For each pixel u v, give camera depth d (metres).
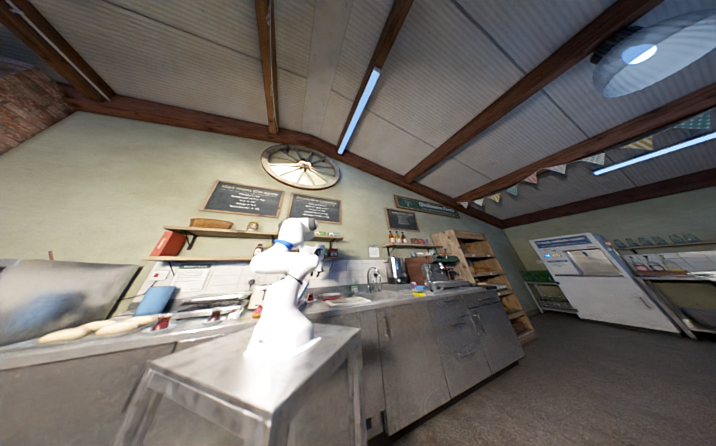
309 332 0.471
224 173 1.676
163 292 0.983
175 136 1.649
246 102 1.811
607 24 1.088
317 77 1.720
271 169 1.839
